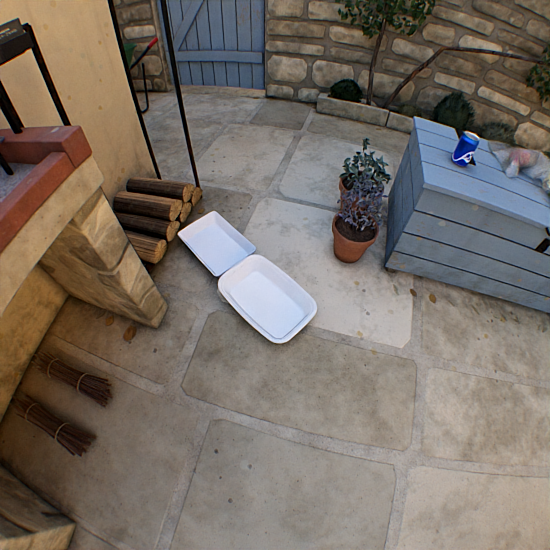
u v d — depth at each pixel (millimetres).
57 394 884
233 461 822
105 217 648
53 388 894
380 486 781
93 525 651
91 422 846
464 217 871
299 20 1637
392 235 1178
